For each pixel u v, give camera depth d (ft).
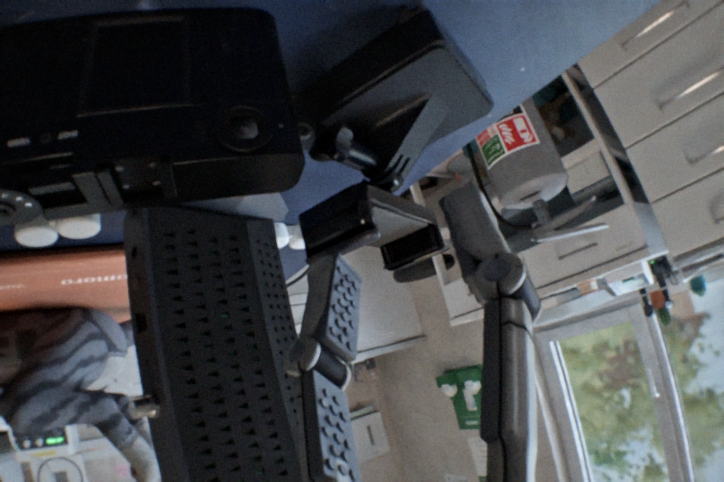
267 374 0.661
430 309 7.756
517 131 3.055
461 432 7.146
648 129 2.883
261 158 0.342
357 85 0.509
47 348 0.868
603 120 4.666
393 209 0.512
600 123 4.708
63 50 0.304
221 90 0.348
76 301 1.071
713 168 2.455
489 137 3.218
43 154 0.269
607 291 4.842
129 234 0.638
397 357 8.670
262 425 0.615
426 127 0.582
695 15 2.347
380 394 9.075
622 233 3.337
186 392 0.553
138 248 0.607
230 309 0.661
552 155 2.997
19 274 0.759
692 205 2.632
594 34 0.565
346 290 0.412
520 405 0.207
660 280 3.774
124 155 0.297
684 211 2.693
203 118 0.331
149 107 0.316
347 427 0.307
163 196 0.357
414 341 7.656
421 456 8.118
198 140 0.323
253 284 0.711
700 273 3.704
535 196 3.040
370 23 0.472
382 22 0.474
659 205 2.874
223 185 0.369
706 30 2.302
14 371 0.888
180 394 0.545
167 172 0.316
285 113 0.364
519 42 0.564
